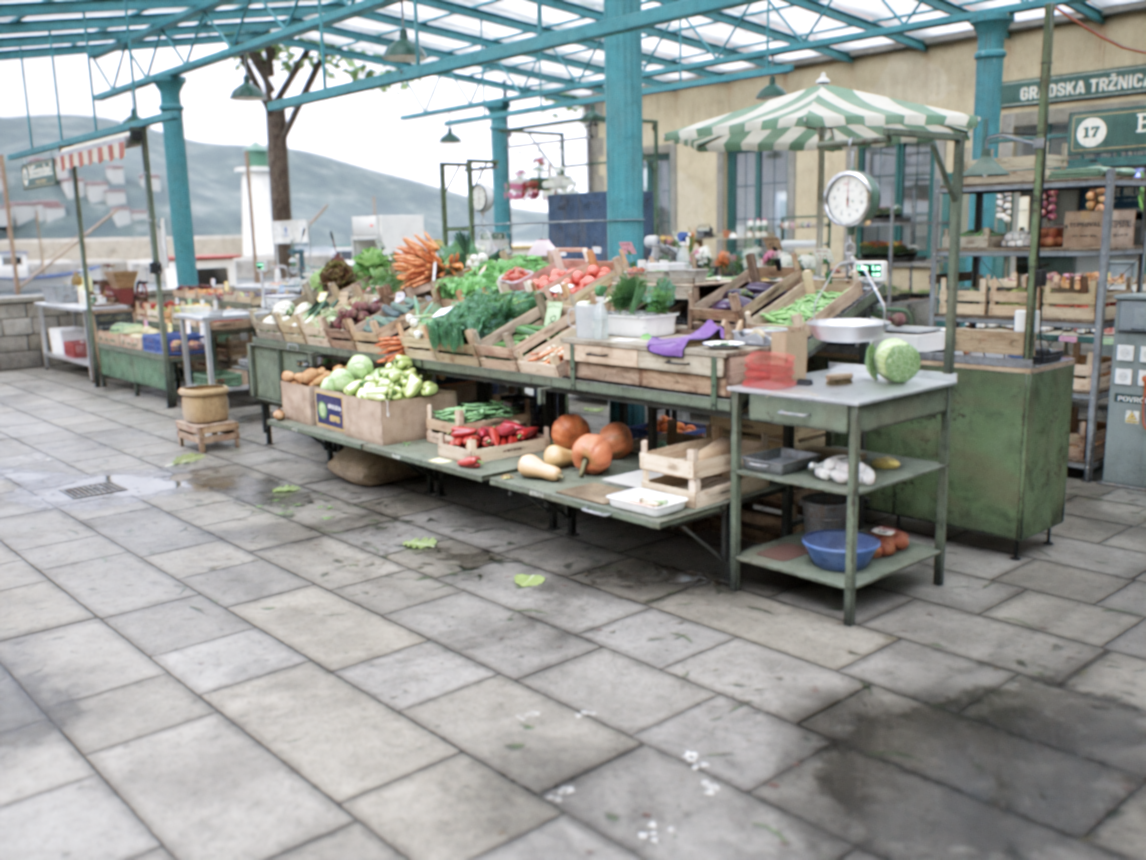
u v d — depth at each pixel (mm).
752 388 4068
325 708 3295
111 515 5703
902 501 4935
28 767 2966
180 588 4472
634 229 6229
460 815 2669
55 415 9107
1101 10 11427
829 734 3050
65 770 2944
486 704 3297
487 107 13869
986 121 8394
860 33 9744
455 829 2606
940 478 4209
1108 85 11588
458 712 3246
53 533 5373
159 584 4531
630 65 6036
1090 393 5845
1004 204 8346
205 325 8866
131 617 4138
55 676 3588
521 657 3657
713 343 4317
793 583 4354
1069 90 11904
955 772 2822
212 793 2803
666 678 3458
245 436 7919
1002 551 4714
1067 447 4722
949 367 4110
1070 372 4640
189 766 2950
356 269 7572
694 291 4958
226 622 4060
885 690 3330
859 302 4701
